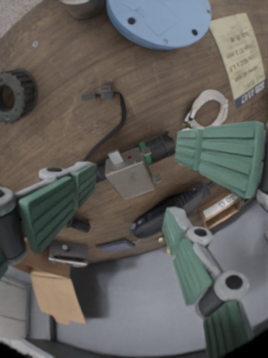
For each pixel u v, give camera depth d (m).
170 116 0.188
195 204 0.232
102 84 0.157
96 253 0.442
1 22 0.483
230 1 0.086
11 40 0.102
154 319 0.246
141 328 0.224
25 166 0.205
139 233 0.263
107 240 0.375
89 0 0.071
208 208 0.312
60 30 0.113
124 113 0.178
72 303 0.280
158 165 0.233
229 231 0.392
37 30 0.105
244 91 0.170
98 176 0.192
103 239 0.368
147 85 0.163
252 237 0.315
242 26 0.108
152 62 0.148
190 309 0.233
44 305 0.285
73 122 0.178
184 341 0.122
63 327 0.249
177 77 0.159
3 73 0.102
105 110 0.175
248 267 0.244
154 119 0.188
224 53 0.138
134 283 0.404
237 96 0.175
